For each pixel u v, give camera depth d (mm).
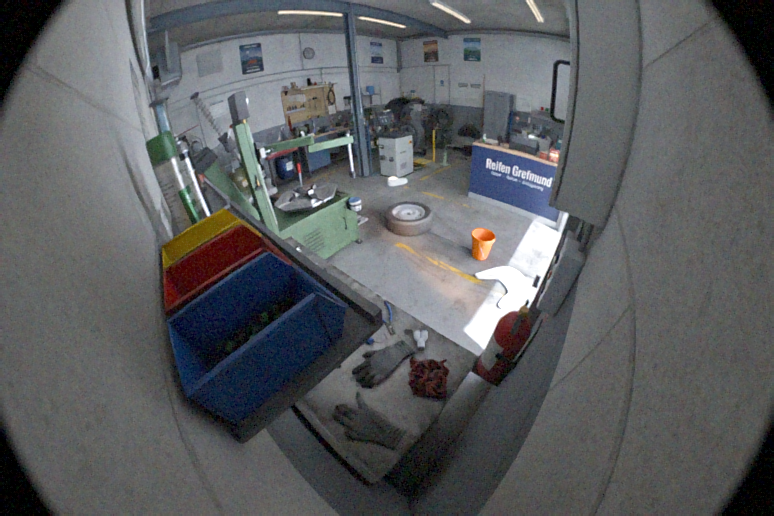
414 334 852
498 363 906
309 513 133
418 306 2071
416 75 5797
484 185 3374
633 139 210
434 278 2322
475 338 1769
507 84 4371
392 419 637
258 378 170
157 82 2012
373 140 6394
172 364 141
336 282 281
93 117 88
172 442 72
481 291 2142
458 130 5737
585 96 238
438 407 655
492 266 2394
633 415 69
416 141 4360
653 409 54
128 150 243
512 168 2910
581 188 333
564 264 459
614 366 126
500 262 2434
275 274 258
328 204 2389
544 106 4091
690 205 67
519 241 2704
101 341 61
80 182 71
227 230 301
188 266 258
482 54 4239
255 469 136
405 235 2889
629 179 224
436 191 3903
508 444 276
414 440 580
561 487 87
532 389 363
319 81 4522
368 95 5731
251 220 433
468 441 687
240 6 1468
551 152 2428
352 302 260
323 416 649
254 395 172
